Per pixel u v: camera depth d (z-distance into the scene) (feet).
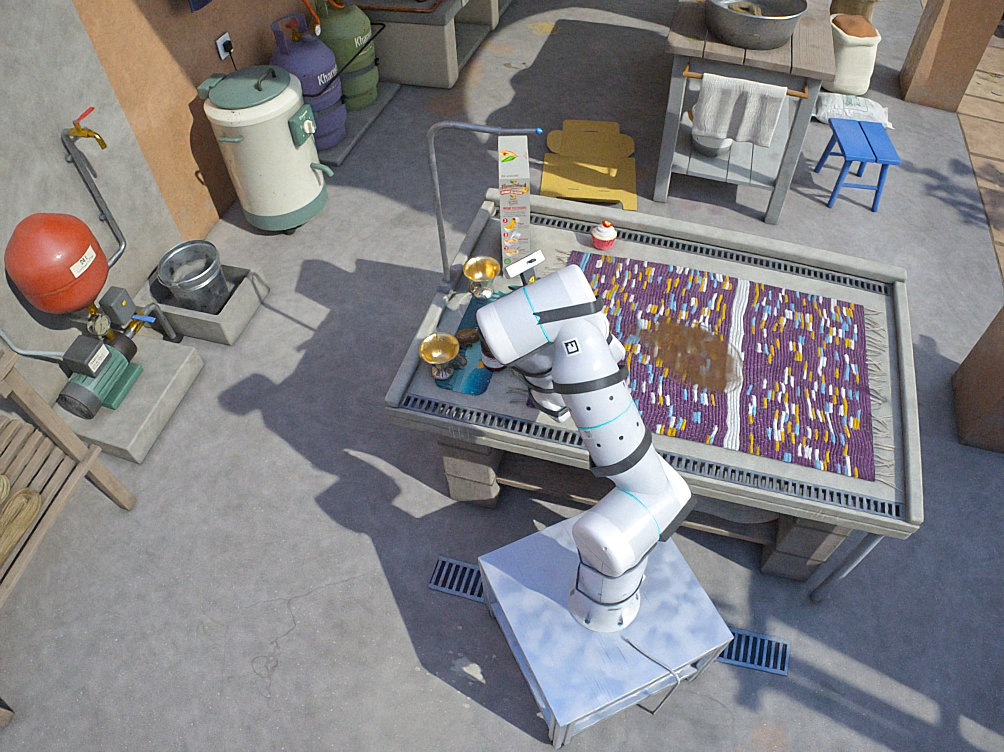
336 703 5.579
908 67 11.085
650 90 11.119
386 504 6.693
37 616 5.971
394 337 7.942
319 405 7.397
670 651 4.665
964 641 5.724
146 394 7.116
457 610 6.066
